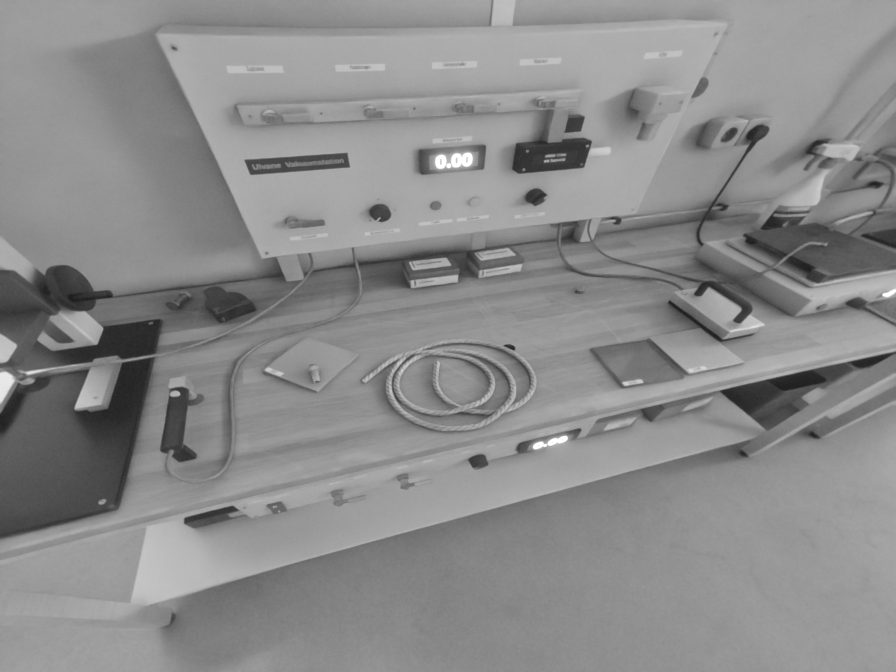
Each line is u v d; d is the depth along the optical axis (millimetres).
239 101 605
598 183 902
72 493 570
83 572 1255
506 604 1192
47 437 638
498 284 991
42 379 672
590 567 1269
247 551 1157
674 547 1318
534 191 858
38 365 754
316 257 1015
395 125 689
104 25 612
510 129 749
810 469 1538
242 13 635
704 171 1135
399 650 1112
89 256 863
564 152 785
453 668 1086
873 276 930
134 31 623
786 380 1617
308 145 677
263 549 1161
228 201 847
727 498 1445
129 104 684
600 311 914
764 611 1198
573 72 701
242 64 574
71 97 661
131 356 774
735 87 959
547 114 742
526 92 693
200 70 568
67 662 1106
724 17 834
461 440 653
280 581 1231
